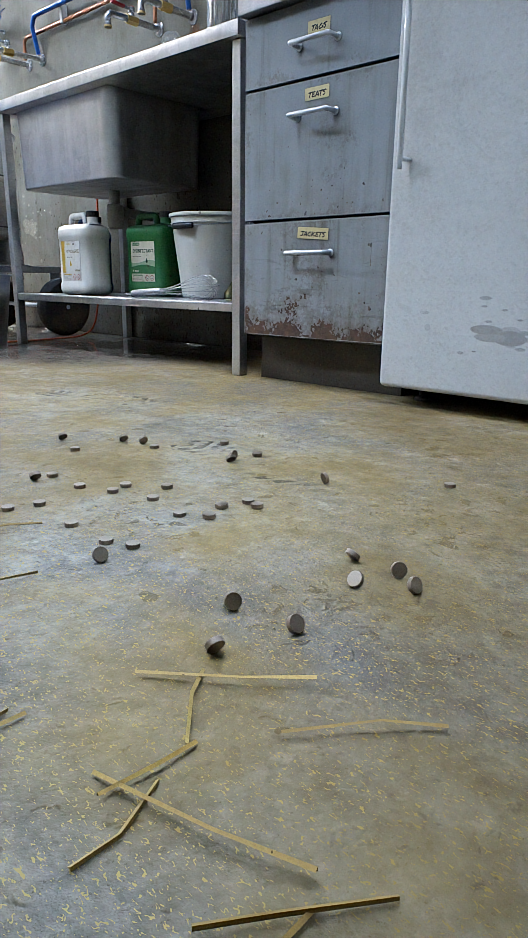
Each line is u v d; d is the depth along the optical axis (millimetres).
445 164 1308
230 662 484
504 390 1313
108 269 2481
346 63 1468
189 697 432
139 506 813
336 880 309
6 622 536
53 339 2960
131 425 1259
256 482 915
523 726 418
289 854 323
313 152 1570
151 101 2251
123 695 444
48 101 2337
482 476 956
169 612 556
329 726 407
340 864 318
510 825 342
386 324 1465
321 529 745
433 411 1432
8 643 506
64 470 960
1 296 2485
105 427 1239
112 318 3225
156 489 879
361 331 1572
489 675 472
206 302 1961
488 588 607
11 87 3442
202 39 1753
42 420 1293
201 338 2825
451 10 1245
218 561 657
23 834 333
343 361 1708
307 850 325
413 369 1440
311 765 382
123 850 324
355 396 1605
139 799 356
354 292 1565
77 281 2457
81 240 2399
